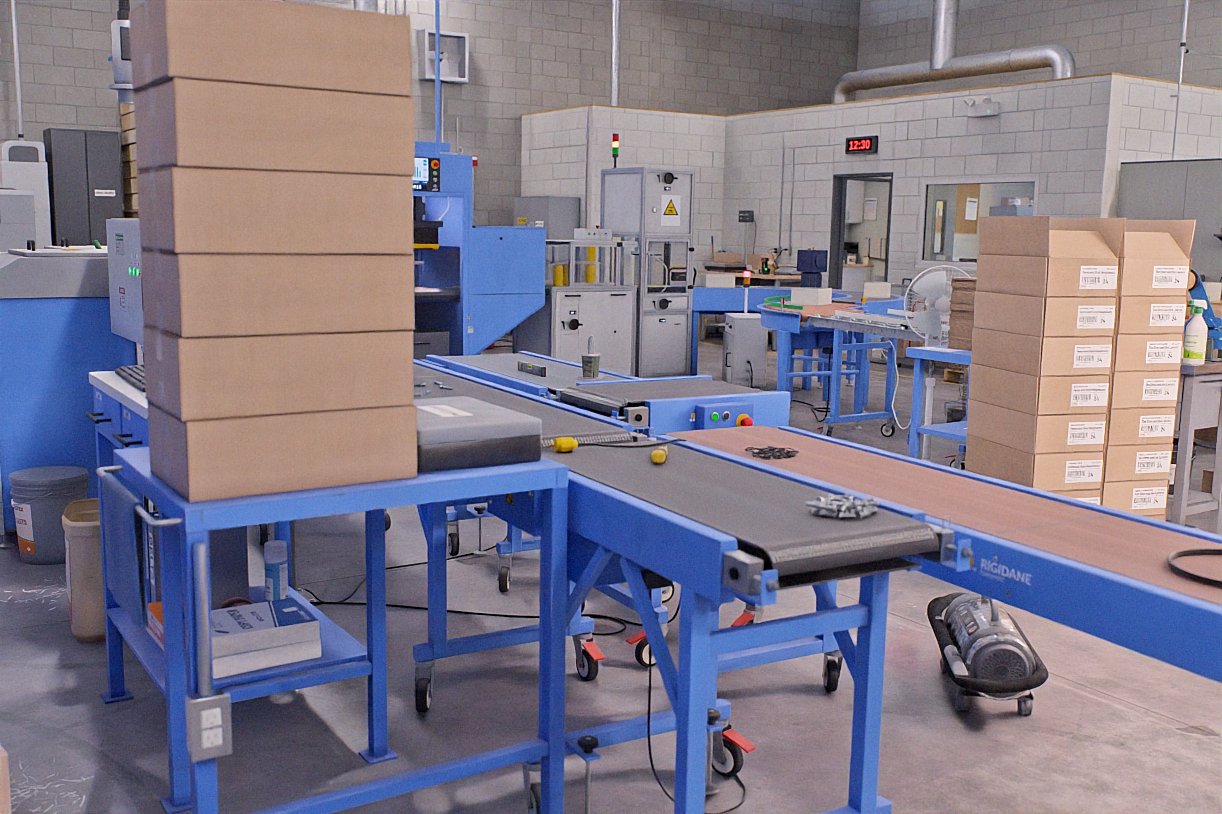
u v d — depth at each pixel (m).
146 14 2.127
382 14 2.212
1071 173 11.156
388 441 2.341
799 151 14.253
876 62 18.567
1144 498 4.704
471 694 3.550
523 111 15.718
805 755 3.176
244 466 2.184
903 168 12.895
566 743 2.799
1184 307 4.604
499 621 4.211
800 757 3.164
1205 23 14.128
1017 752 3.218
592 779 3.016
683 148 15.062
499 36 15.372
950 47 14.704
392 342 2.316
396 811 2.834
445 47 14.824
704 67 17.255
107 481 2.386
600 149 14.378
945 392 10.540
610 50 16.331
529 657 3.864
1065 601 2.193
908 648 4.010
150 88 2.160
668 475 2.646
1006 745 3.261
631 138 14.603
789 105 18.246
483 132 15.440
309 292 2.214
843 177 13.835
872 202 18.833
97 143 12.437
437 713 3.407
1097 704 3.558
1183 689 3.689
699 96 17.278
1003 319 4.575
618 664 3.816
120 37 4.509
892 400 8.073
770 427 3.680
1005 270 4.552
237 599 3.266
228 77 2.076
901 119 12.870
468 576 4.746
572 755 3.151
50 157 12.280
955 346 6.312
